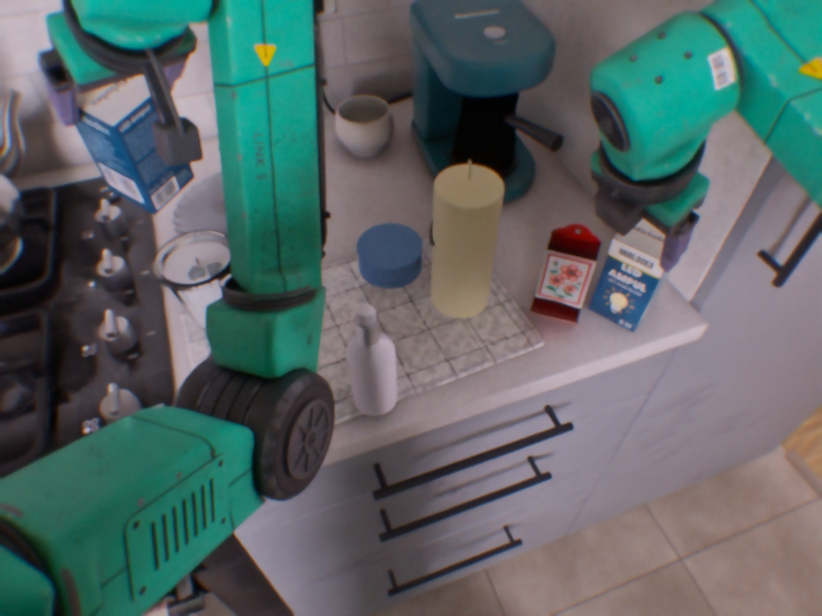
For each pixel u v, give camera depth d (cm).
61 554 22.9
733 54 31.3
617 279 62.8
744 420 111.1
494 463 81.0
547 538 125.4
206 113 90.3
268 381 37.0
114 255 75.2
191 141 36.1
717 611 128.8
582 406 76.9
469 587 133.2
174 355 65.4
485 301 67.2
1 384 62.5
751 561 135.6
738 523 141.4
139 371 63.3
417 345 65.3
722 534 139.8
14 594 20.4
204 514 31.2
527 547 125.1
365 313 49.3
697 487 147.5
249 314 35.8
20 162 72.9
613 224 44.9
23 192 81.5
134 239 77.1
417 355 64.4
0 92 77.9
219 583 78.5
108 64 35.0
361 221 79.5
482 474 82.6
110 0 27.1
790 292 73.4
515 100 76.1
